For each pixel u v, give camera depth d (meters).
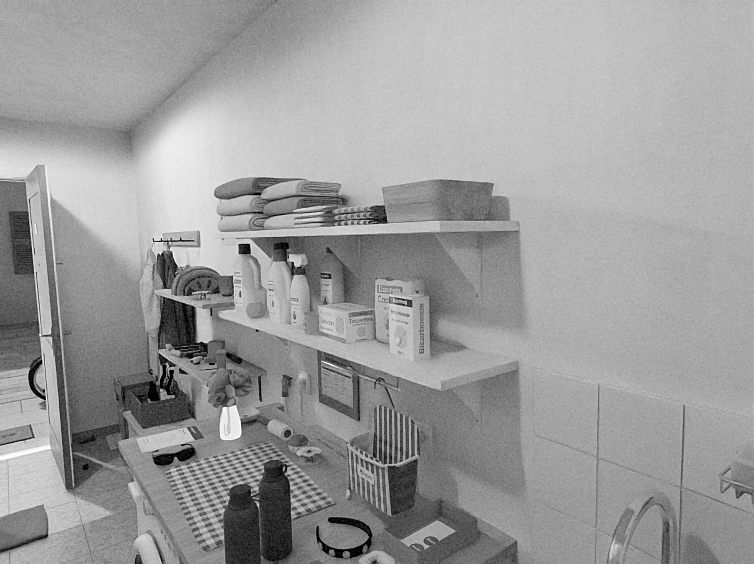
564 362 1.036
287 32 1.870
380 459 1.326
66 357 3.955
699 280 0.823
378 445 1.331
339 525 1.246
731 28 0.763
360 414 1.675
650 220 0.877
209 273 2.487
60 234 3.875
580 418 1.007
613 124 0.916
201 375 2.217
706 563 0.843
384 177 1.470
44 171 3.047
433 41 1.266
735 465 0.729
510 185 1.110
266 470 1.110
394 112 1.410
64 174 3.865
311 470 1.542
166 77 2.781
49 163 3.802
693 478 0.847
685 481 0.858
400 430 1.251
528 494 1.138
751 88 0.749
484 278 1.191
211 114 2.586
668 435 0.874
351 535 1.204
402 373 1.075
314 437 1.791
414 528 1.210
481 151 1.168
